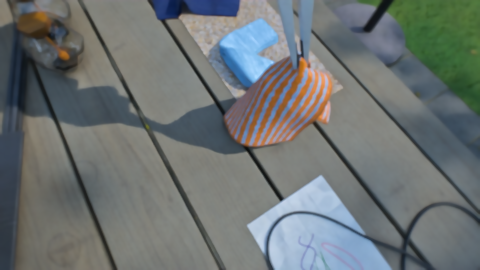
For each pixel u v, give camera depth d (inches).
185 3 23.69
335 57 37.16
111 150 18.09
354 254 16.03
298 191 17.42
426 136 32.44
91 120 18.92
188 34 22.39
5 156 16.59
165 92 20.07
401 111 33.71
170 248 15.82
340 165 18.29
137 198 16.90
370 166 18.35
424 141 32.16
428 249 16.36
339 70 21.50
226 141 18.68
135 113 19.29
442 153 31.62
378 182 17.92
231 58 19.83
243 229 16.41
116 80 20.32
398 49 56.65
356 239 16.38
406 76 57.41
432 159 31.30
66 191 16.91
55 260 15.35
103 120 18.95
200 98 19.98
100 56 21.15
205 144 18.53
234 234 16.27
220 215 16.69
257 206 16.99
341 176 17.98
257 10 23.69
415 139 32.22
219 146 18.51
